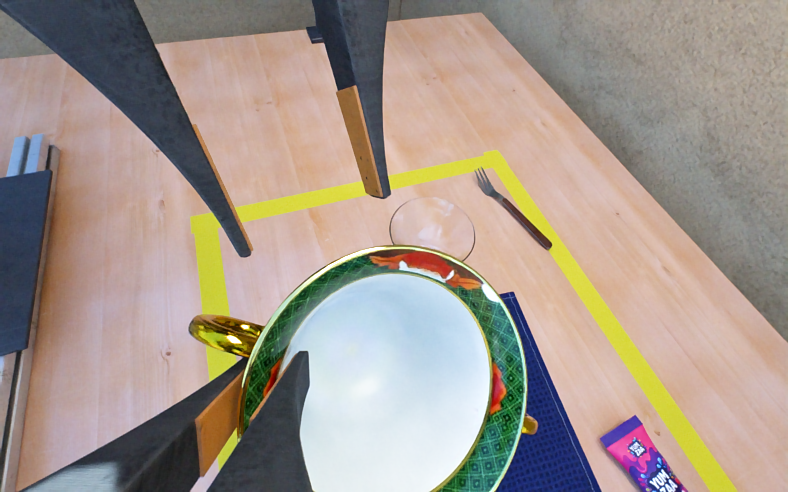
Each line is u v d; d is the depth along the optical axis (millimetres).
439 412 161
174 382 435
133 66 86
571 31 937
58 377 426
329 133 695
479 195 647
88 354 443
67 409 410
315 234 568
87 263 506
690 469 439
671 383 495
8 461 368
